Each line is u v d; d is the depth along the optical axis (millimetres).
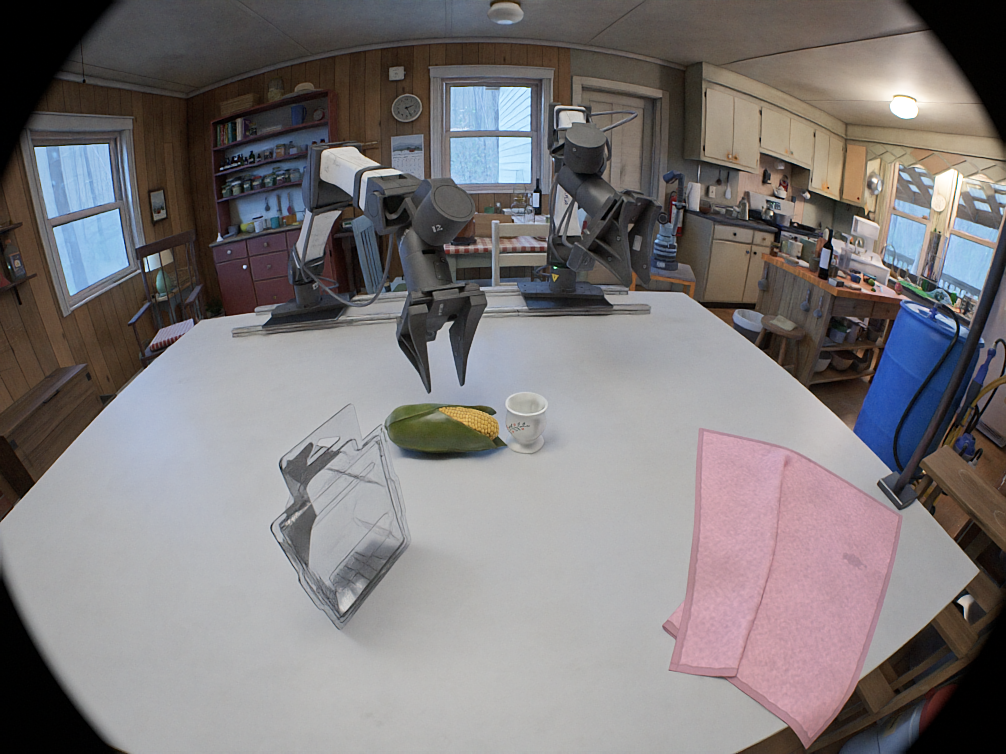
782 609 271
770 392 617
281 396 600
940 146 1717
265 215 3011
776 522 357
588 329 836
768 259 2309
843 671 193
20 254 939
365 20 1868
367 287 2172
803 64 1787
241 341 800
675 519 393
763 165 3361
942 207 2044
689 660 247
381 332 821
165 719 150
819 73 1820
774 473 426
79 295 1497
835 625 236
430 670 253
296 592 302
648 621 290
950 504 1131
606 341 785
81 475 364
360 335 809
